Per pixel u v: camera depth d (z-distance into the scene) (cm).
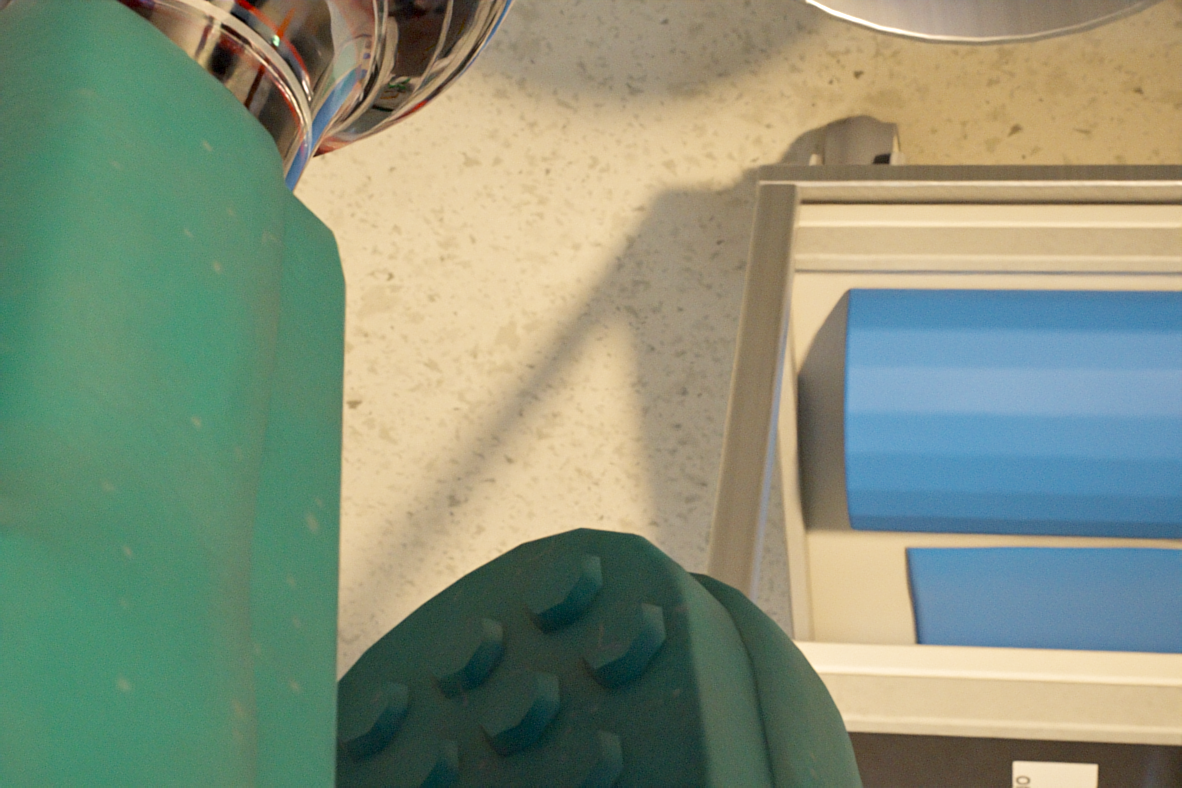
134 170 5.9
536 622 7.9
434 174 163.3
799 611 159.1
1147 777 117.1
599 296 168.9
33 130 5.9
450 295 170.9
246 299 5.9
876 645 116.7
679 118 156.9
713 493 181.2
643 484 181.6
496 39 154.6
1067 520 141.9
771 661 7.6
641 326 170.3
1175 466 137.4
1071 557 155.3
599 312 170.0
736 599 7.9
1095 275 139.1
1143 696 112.6
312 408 6.0
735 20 150.9
